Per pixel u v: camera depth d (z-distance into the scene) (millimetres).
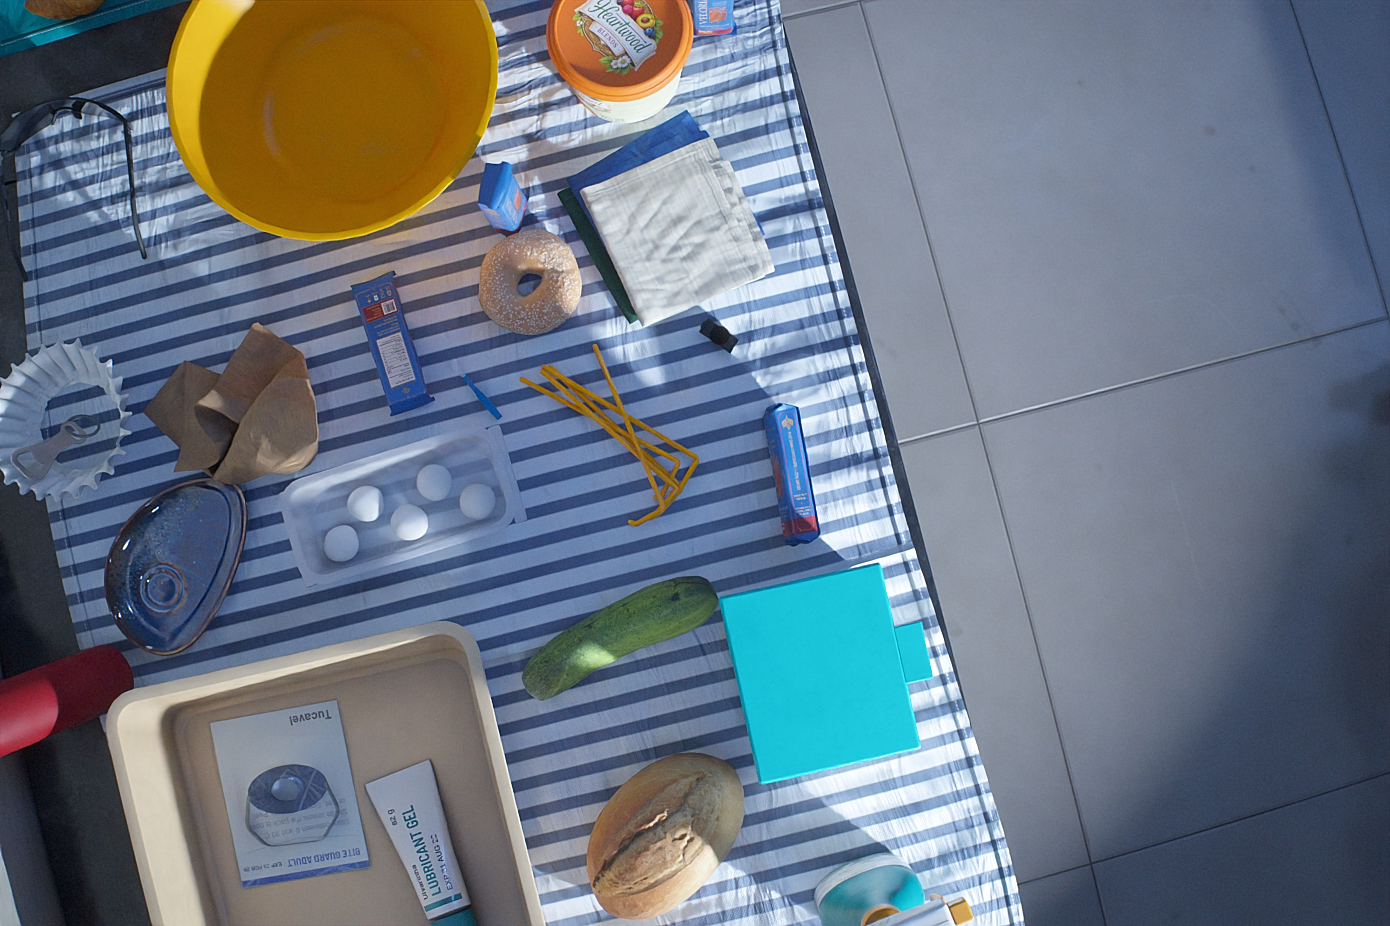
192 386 1380
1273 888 2193
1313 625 2224
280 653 1386
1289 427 2248
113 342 1409
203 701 1365
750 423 1402
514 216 1366
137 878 1370
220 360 1407
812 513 1362
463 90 1380
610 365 1407
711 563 1392
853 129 2284
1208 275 2267
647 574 1391
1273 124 2286
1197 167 2280
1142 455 2245
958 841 1372
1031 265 2267
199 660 1385
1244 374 2254
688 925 1366
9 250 1418
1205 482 2242
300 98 1424
